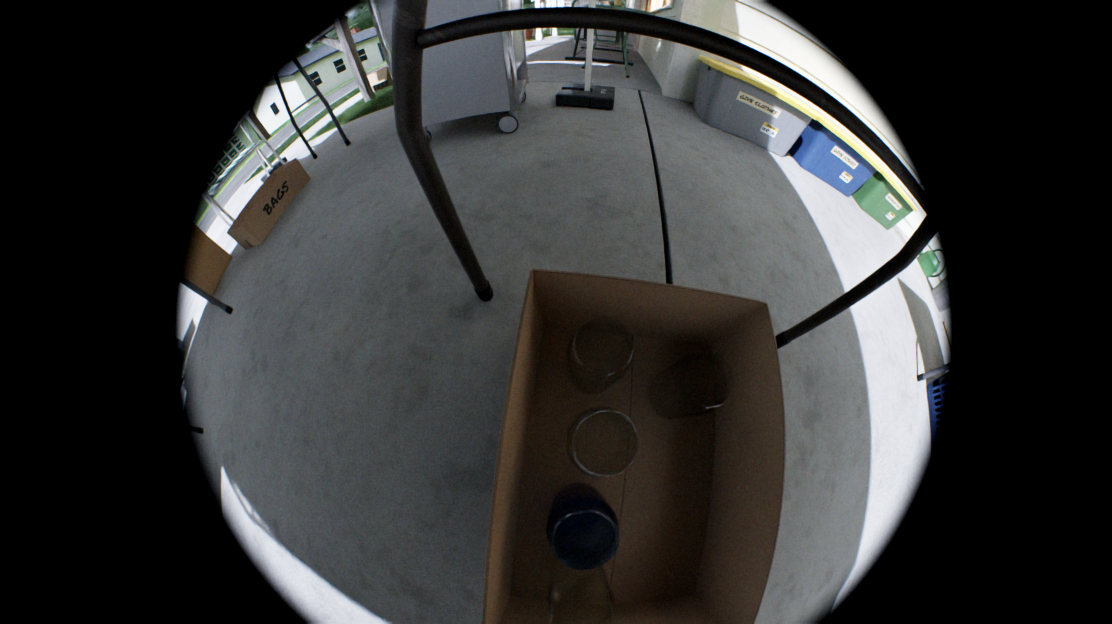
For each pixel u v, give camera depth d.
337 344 0.405
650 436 0.348
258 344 0.399
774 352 0.239
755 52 0.062
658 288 0.274
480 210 0.535
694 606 0.204
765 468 0.213
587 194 0.555
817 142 0.613
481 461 0.337
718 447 0.325
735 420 0.298
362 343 0.407
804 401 0.360
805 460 0.314
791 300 0.451
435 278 0.461
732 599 0.160
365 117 1.077
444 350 0.404
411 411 0.362
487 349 0.405
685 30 0.066
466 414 0.364
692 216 0.537
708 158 0.674
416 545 0.274
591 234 0.501
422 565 0.260
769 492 0.192
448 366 0.393
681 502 0.306
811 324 0.307
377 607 0.203
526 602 0.235
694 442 0.342
